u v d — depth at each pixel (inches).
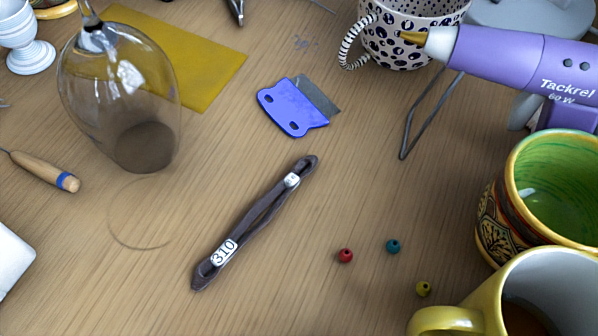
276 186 14.39
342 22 18.90
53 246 13.60
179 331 12.40
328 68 17.55
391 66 17.11
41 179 14.78
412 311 12.79
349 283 13.18
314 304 12.85
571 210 13.39
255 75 17.29
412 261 13.56
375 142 15.78
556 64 11.22
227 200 14.51
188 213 14.25
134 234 13.85
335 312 12.74
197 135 15.80
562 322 11.57
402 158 15.07
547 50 11.25
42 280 13.06
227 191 14.68
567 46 11.26
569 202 13.43
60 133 15.74
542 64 11.29
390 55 16.44
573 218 13.31
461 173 15.19
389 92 16.97
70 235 13.79
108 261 13.39
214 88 16.83
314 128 16.05
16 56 16.87
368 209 14.43
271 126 16.06
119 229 13.92
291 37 18.39
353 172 15.13
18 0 16.20
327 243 13.81
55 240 13.70
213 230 13.96
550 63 11.24
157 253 13.55
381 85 17.14
